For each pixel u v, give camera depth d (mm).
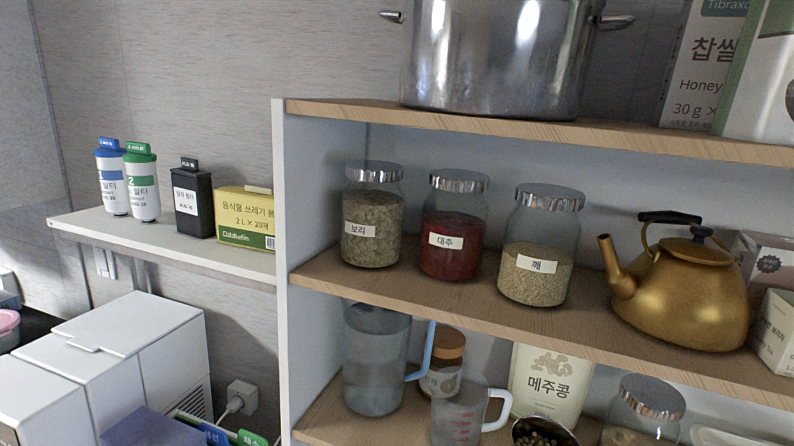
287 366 641
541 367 700
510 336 499
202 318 1032
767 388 421
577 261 692
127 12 902
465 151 704
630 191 634
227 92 871
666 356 462
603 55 620
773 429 662
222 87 872
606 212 655
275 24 789
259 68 829
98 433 820
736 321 460
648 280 499
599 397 749
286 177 546
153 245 793
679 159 600
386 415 731
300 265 617
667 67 529
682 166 601
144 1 878
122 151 879
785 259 508
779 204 574
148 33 898
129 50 930
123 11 905
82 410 779
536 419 683
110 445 850
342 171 693
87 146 1069
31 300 1365
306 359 694
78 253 1201
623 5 594
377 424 710
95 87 999
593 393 751
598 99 639
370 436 685
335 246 698
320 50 773
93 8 931
